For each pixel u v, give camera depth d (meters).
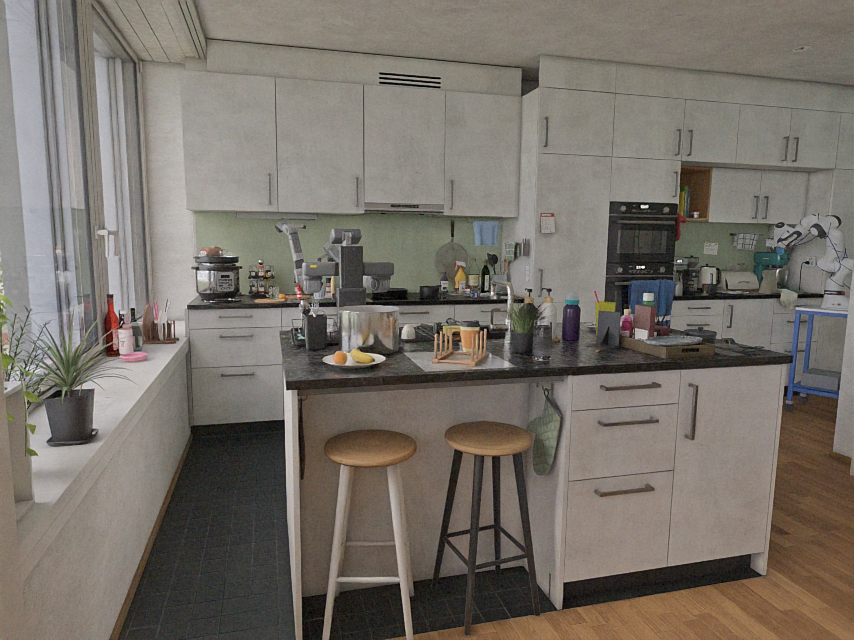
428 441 2.219
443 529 2.174
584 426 2.040
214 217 4.274
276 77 3.967
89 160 2.915
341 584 2.207
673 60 4.195
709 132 4.522
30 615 1.287
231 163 3.947
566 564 2.098
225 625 2.014
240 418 3.895
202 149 3.889
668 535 2.198
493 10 3.320
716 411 2.178
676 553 2.219
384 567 2.243
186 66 4.100
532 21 3.480
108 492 1.918
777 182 5.044
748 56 4.088
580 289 4.417
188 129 3.851
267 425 3.997
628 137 4.350
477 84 4.329
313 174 4.094
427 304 4.102
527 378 1.991
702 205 4.956
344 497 1.889
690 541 2.229
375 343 2.116
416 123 4.233
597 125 4.273
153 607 2.108
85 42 2.896
